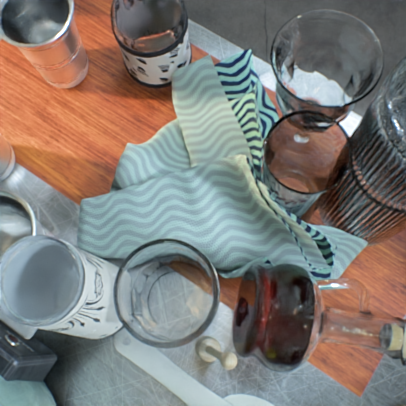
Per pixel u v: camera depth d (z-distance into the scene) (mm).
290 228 410
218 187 446
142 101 520
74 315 322
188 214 448
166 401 442
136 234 455
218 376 446
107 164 503
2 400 318
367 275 463
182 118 491
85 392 447
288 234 414
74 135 513
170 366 444
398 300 456
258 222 433
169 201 454
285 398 439
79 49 486
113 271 405
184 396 437
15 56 541
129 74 518
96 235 467
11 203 409
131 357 448
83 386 448
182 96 496
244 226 441
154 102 519
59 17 490
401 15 1471
